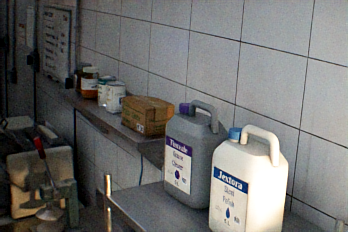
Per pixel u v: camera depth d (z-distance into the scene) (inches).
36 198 91.87
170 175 55.13
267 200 44.88
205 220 51.13
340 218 50.06
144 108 64.91
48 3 113.33
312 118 52.51
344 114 49.28
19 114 145.65
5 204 92.32
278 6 54.27
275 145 44.29
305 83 52.66
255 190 43.98
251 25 57.91
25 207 90.44
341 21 48.14
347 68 48.32
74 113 101.97
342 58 48.62
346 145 49.54
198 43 66.23
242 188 44.66
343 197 50.59
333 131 50.58
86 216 93.14
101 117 71.63
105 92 77.56
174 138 53.63
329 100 50.50
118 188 91.21
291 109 54.65
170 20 70.90
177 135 53.15
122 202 52.34
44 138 98.32
